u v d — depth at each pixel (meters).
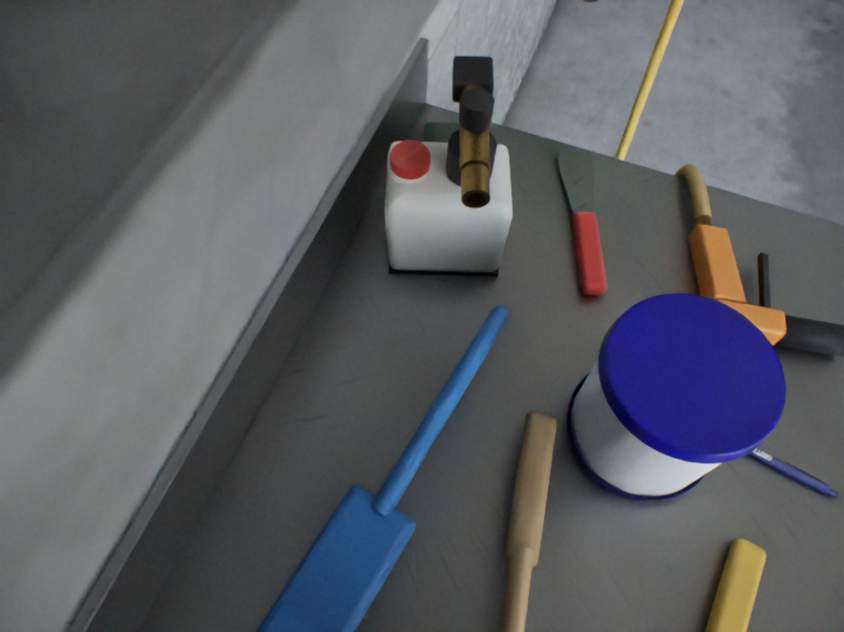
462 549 0.575
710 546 0.580
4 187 0.070
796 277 0.726
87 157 0.073
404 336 0.680
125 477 0.060
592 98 2.084
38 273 0.065
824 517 0.595
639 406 0.475
